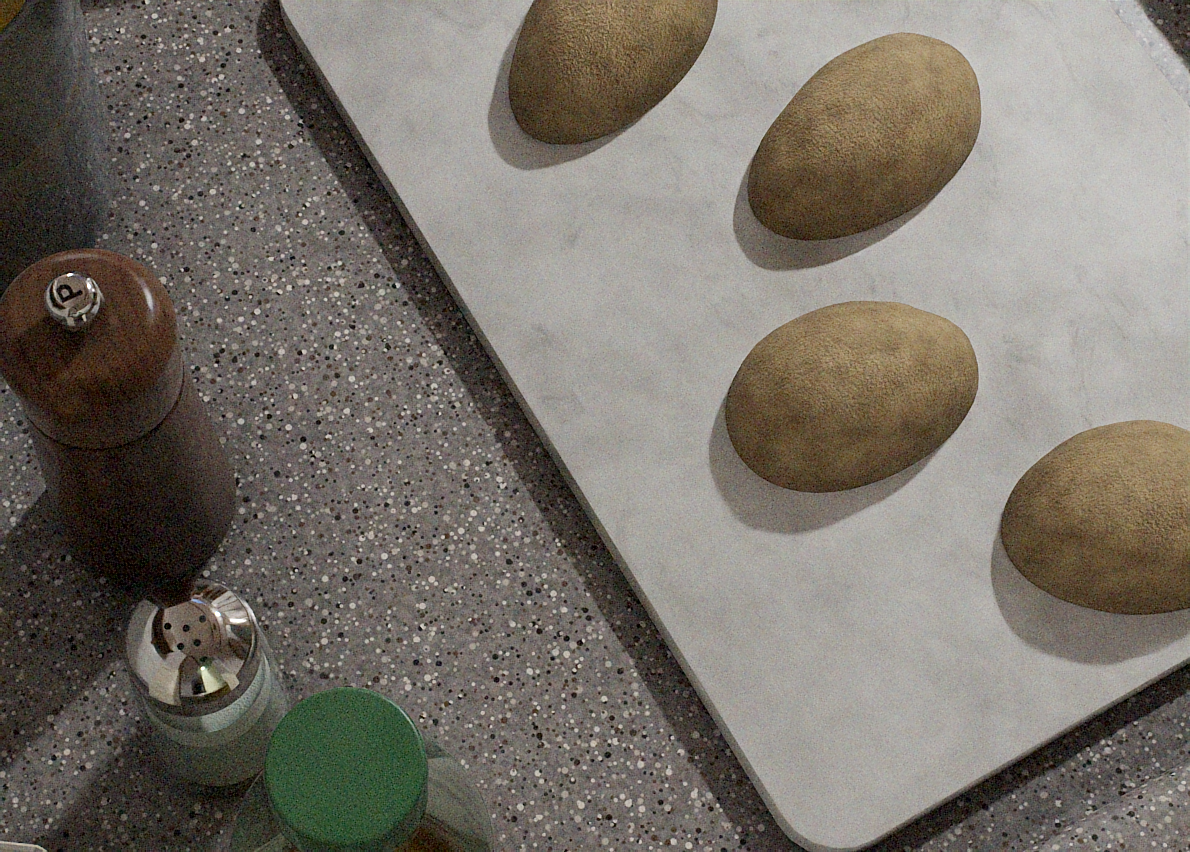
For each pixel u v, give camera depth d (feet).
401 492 2.236
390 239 2.342
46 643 2.166
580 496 2.215
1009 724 2.130
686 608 2.162
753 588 2.172
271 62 2.417
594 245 2.306
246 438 2.252
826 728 2.122
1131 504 2.114
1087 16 2.428
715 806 2.127
